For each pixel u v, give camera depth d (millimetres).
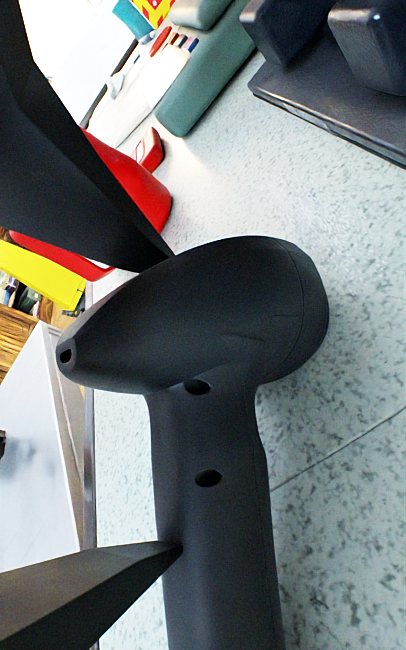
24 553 333
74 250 100
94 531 178
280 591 100
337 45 180
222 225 211
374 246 126
